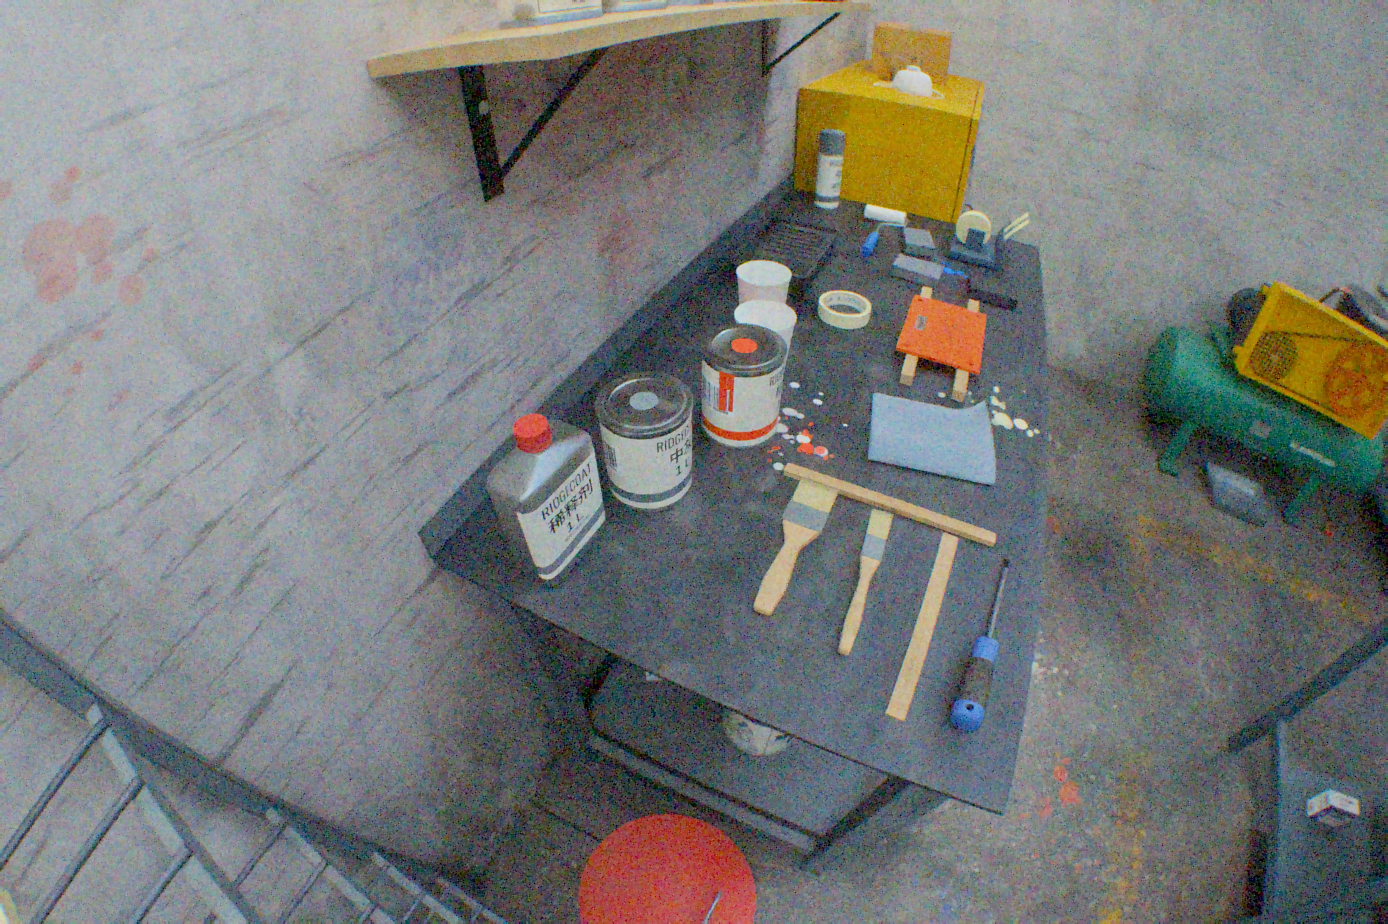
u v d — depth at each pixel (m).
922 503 0.700
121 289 0.287
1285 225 1.317
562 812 1.192
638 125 0.773
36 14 0.155
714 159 1.028
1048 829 1.051
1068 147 1.685
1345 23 0.735
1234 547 1.520
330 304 0.455
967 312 0.970
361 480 0.552
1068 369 2.246
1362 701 0.998
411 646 0.698
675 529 0.693
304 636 0.531
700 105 0.909
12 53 0.154
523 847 1.135
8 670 0.249
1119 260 1.834
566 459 0.567
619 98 0.710
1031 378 0.872
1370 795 0.664
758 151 1.209
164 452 0.353
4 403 0.229
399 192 0.476
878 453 0.746
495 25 0.485
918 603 0.601
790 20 1.125
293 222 0.394
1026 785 1.136
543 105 0.594
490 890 1.064
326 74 0.362
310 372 0.459
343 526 0.546
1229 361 1.450
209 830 0.444
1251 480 1.664
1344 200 1.091
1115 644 1.357
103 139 0.235
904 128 1.245
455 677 0.809
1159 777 1.070
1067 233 1.894
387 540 0.610
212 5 0.255
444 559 0.674
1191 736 1.121
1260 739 1.051
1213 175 1.409
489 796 1.022
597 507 0.652
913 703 0.522
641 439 0.628
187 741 0.414
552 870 1.099
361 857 0.644
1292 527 1.536
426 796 0.820
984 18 1.538
